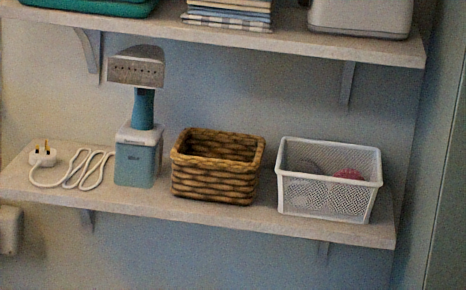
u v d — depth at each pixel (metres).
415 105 1.931
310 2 1.682
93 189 1.812
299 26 1.737
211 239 2.084
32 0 1.666
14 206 2.110
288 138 1.922
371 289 2.081
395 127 1.951
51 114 2.026
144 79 1.725
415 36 1.746
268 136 1.988
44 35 1.969
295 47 1.629
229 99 1.971
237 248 2.084
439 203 1.465
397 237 2.012
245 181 1.782
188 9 1.685
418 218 1.690
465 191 1.450
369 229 1.760
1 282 2.178
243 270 2.101
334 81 1.933
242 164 1.765
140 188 1.837
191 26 1.659
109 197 1.784
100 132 2.028
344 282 2.083
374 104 1.940
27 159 1.920
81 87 1.998
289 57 1.926
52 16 1.659
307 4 1.701
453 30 1.551
